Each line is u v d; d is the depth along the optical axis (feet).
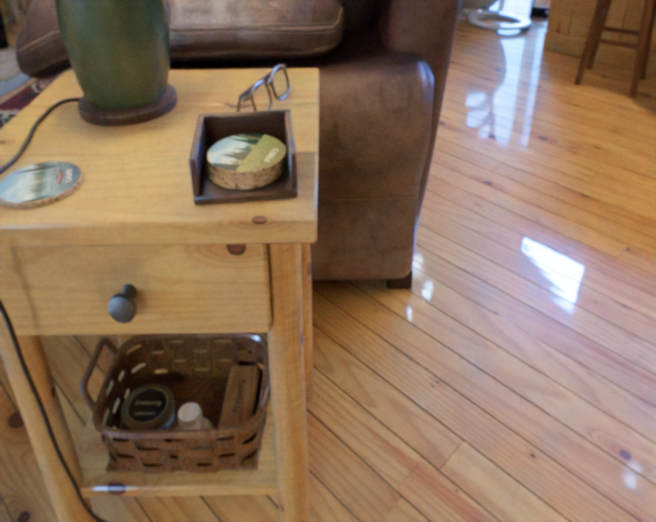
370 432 3.704
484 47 10.443
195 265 2.055
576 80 8.793
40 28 3.422
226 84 2.925
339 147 3.764
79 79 2.481
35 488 3.402
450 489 3.376
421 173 4.118
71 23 2.322
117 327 2.181
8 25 11.946
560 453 3.567
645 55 8.796
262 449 2.934
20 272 2.062
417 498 3.331
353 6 4.361
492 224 5.676
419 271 5.071
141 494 2.784
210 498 3.342
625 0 9.120
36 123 2.497
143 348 3.209
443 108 8.115
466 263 5.163
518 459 3.535
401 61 3.708
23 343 2.304
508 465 3.501
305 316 3.548
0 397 3.961
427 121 3.729
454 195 6.142
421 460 3.541
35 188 2.020
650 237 5.473
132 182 2.096
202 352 3.492
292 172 1.947
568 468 3.482
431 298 4.774
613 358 4.212
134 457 2.878
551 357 4.223
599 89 8.670
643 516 3.233
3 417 3.823
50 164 2.169
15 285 2.088
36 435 2.513
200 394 3.201
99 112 2.503
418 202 4.423
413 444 3.628
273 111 2.212
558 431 3.699
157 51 2.489
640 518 3.223
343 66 3.673
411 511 3.268
